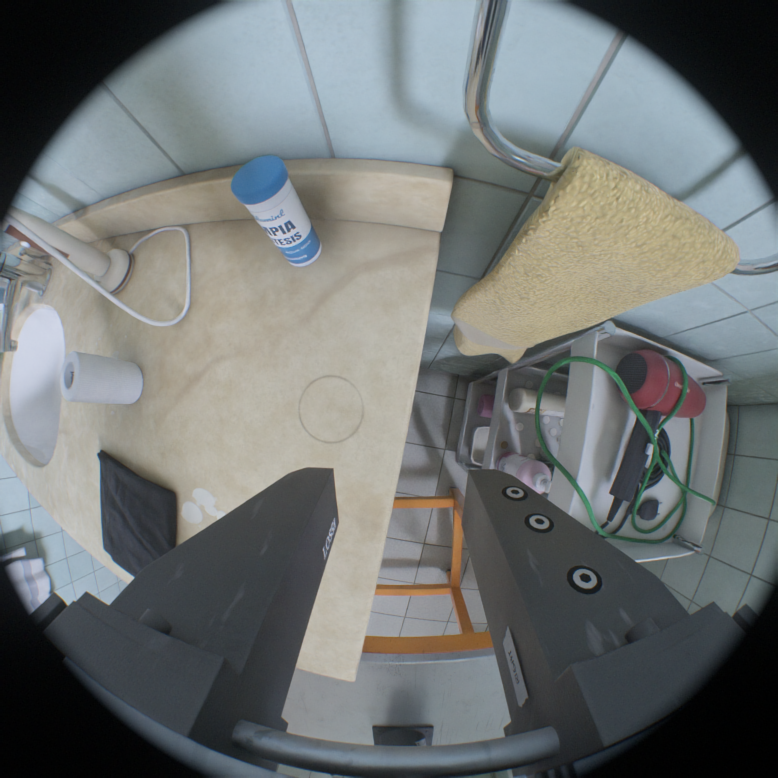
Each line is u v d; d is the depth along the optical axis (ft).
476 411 3.175
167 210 0.629
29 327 0.918
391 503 0.657
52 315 0.989
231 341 0.694
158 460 0.681
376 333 0.681
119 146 0.358
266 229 0.517
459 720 0.735
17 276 0.562
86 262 0.559
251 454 0.673
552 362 1.936
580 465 0.896
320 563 0.237
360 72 0.289
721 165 0.195
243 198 0.400
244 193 0.392
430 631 3.231
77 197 0.497
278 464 0.669
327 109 0.376
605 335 0.893
